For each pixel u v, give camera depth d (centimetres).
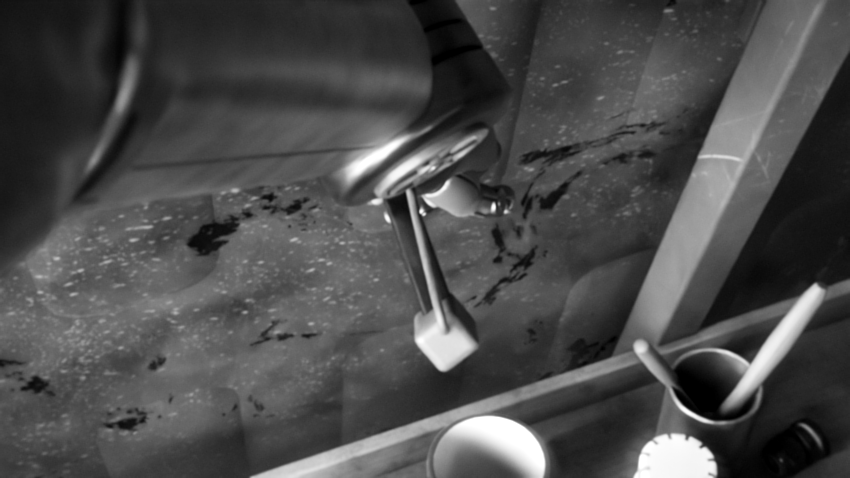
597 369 97.2
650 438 97.2
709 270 89.6
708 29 73.4
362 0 31.9
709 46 75.0
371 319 89.4
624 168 84.5
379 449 92.8
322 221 76.1
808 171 95.7
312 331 87.6
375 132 35.7
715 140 80.1
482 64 39.6
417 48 34.9
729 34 74.7
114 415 87.1
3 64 19.0
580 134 78.7
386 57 32.7
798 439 93.8
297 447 103.9
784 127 75.4
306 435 102.5
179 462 96.7
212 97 24.8
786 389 100.1
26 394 80.3
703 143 81.9
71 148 20.9
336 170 37.8
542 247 89.9
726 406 90.4
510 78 70.1
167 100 23.0
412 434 93.4
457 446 88.8
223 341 84.1
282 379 92.2
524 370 108.2
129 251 70.5
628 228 92.5
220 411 91.9
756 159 77.6
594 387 97.9
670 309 93.8
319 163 35.3
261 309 82.3
